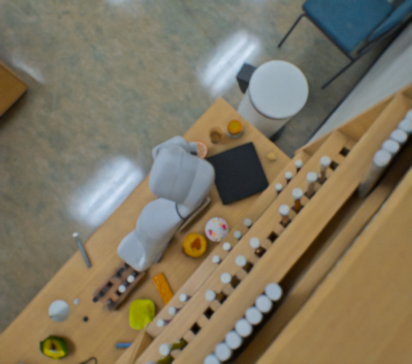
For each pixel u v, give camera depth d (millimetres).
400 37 2091
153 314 1139
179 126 2168
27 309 1154
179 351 639
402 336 244
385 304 246
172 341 648
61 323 1155
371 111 580
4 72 1770
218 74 2218
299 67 2251
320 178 675
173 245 1203
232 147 1252
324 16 1795
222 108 1265
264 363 242
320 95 2238
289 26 2280
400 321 245
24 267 2026
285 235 459
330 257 436
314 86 2242
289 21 2284
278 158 1256
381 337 243
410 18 2332
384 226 252
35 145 2109
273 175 1248
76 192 2091
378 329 244
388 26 1479
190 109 2183
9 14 2191
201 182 528
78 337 1153
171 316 873
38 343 1144
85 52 2189
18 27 2185
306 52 2265
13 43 2172
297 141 2196
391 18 1531
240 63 2233
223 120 1261
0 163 2085
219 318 442
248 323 341
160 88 2188
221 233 1135
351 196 495
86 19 2214
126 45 2208
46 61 2170
